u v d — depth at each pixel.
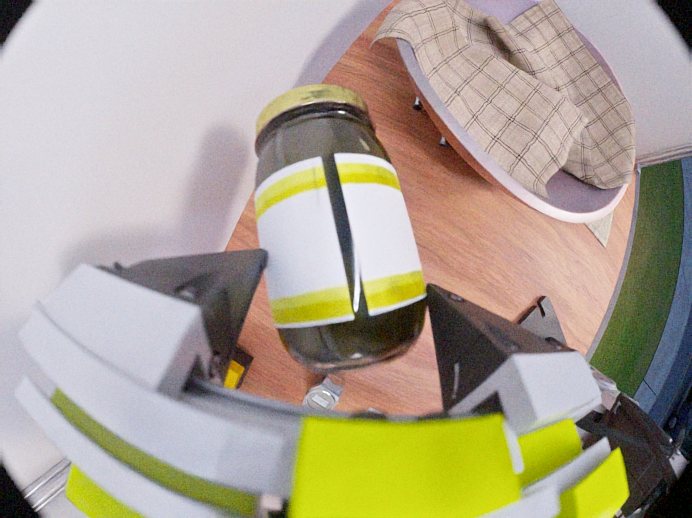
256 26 0.128
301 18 0.160
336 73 0.286
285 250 0.096
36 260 0.057
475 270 0.291
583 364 0.050
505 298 0.290
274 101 0.109
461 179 0.285
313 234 0.092
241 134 0.212
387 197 0.102
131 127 0.096
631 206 0.255
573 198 0.188
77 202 0.080
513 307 0.290
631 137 0.131
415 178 0.289
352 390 0.312
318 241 0.091
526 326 0.280
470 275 0.292
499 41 0.201
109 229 0.116
